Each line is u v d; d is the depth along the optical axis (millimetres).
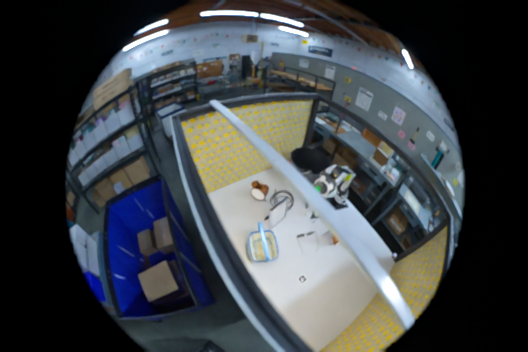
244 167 1205
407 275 503
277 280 801
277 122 1059
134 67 3654
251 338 1069
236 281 222
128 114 1363
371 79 1544
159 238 1375
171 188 2305
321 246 954
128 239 1201
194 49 5172
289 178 358
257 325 172
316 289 761
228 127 876
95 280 385
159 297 818
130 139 1647
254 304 198
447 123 2039
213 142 890
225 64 7006
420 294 247
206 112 689
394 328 216
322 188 657
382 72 4276
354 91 1970
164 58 4557
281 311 672
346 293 725
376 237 991
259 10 3106
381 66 4076
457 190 689
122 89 967
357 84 1901
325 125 2189
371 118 1952
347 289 743
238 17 4003
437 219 1115
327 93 2495
